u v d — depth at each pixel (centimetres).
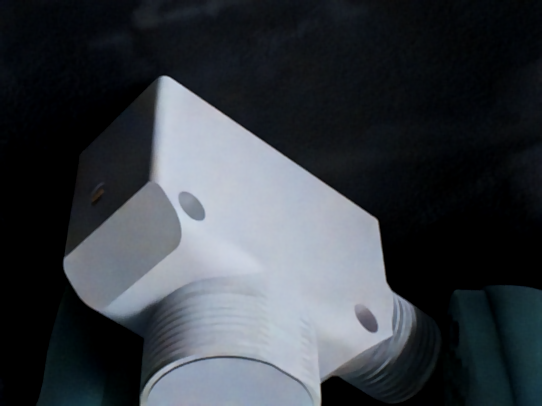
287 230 12.7
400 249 14.4
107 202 12.4
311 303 12.2
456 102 12.9
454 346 13.6
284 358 11.2
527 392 11.8
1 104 13.6
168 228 11.7
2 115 13.7
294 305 11.9
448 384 13.7
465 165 13.4
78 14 12.6
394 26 12.3
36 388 16.9
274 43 12.6
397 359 13.5
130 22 12.6
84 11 12.6
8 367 16.7
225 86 13.0
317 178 13.8
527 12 12.0
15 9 12.7
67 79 13.2
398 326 13.6
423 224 14.1
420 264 14.5
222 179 12.5
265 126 13.4
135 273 12.0
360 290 12.9
